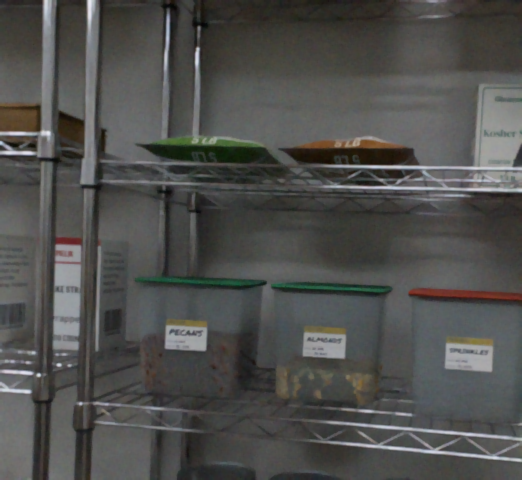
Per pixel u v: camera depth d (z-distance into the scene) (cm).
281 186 96.8
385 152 101.9
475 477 139.3
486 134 117.5
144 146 108.3
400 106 138.9
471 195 123.5
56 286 129.7
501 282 136.8
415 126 138.6
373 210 140.7
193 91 142.3
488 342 100.1
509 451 137.9
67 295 129.6
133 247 150.3
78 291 129.3
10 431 157.4
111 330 135.0
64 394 154.7
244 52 144.2
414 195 125.3
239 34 144.2
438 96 137.5
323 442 97.2
